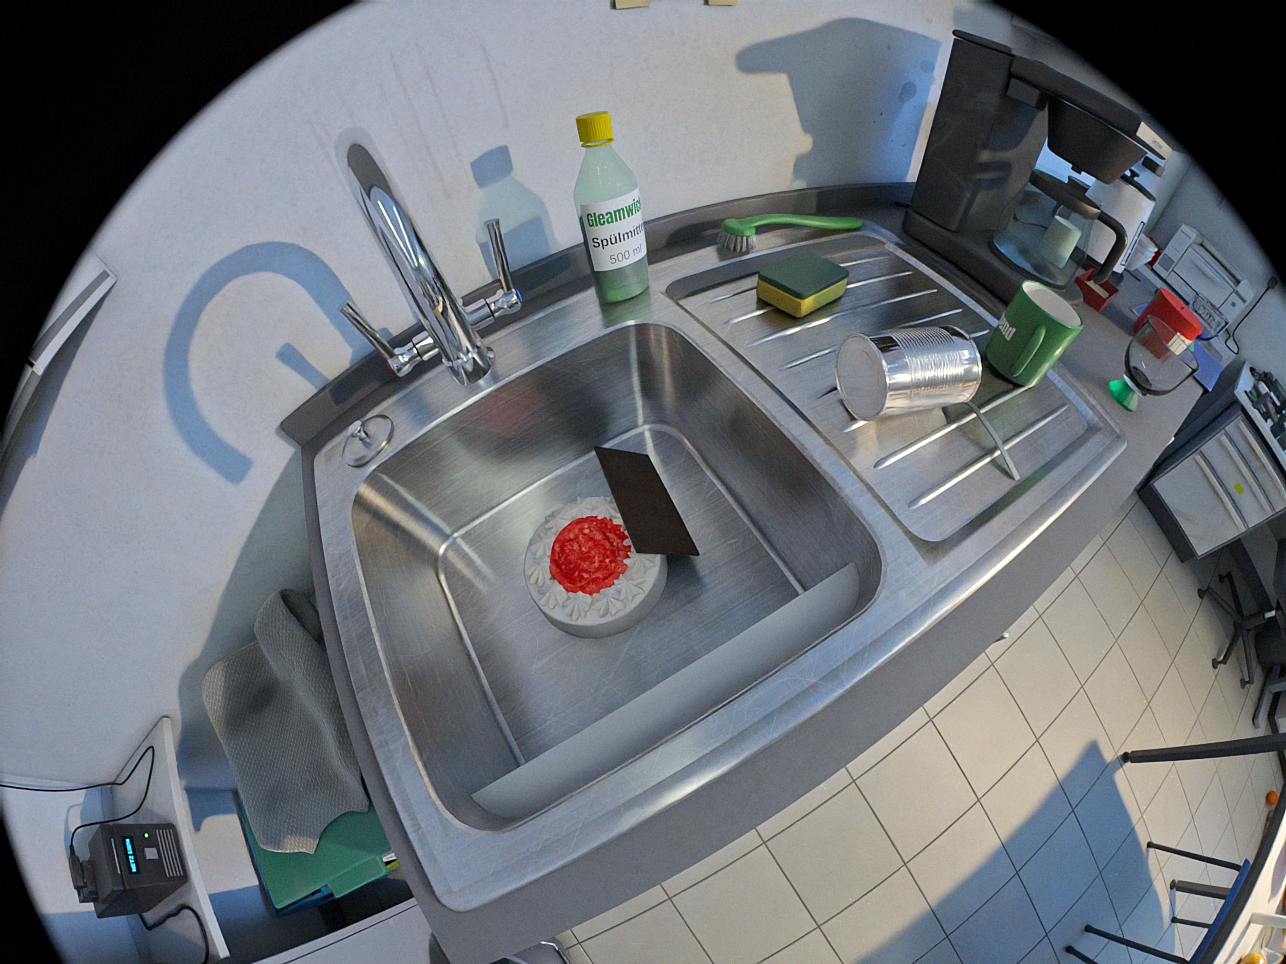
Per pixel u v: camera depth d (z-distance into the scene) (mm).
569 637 450
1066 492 297
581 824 255
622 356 416
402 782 268
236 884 712
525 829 256
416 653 348
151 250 108
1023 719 1071
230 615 495
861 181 428
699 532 474
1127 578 1159
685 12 157
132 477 239
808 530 378
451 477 427
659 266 410
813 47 211
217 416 285
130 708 421
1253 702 923
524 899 245
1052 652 1117
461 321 182
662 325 381
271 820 420
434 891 244
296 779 454
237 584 468
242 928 645
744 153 346
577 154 285
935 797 1038
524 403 403
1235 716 930
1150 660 1064
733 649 323
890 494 313
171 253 127
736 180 382
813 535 375
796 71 244
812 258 366
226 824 789
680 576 461
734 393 359
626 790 260
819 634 322
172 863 383
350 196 209
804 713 264
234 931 616
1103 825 936
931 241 405
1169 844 859
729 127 307
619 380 443
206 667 523
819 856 1025
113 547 262
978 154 255
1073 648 1112
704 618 446
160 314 159
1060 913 876
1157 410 331
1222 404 759
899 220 451
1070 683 1082
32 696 209
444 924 240
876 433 330
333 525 338
